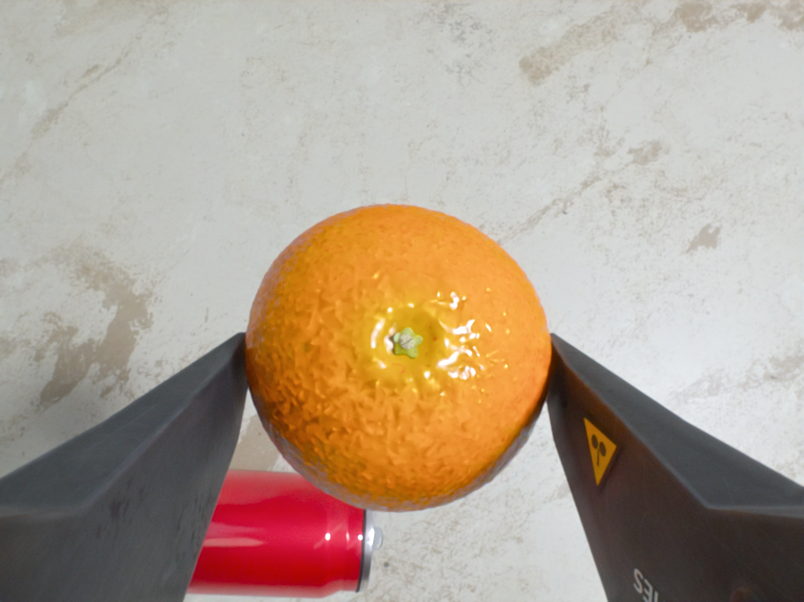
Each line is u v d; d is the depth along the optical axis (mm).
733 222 411
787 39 444
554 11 454
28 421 390
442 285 100
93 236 420
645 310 398
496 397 100
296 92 443
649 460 83
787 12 450
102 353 400
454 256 104
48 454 81
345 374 97
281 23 457
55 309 408
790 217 411
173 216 422
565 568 361
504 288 105
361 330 97
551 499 371
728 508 70
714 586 71
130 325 404
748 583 65
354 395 97
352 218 110
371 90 442
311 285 101
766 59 440
